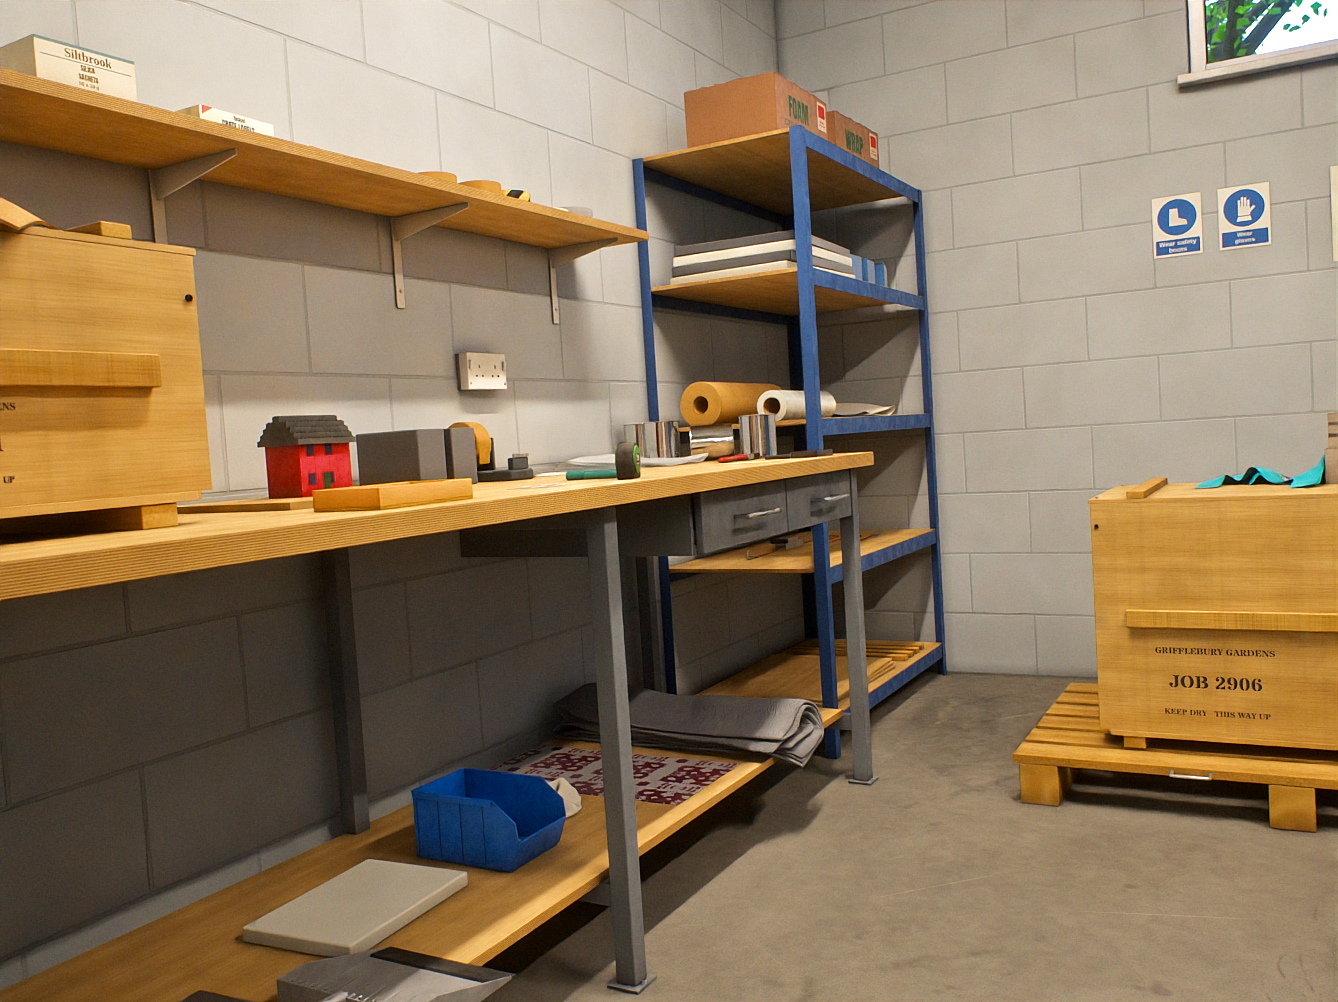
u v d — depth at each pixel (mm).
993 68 4012
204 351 2060
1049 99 3928
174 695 1984
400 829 2268
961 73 4068
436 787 2149
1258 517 2579
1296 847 2383
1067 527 4008
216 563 1179
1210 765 2580
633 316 3390
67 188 1840
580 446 3121
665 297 3547
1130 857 2387
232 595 2097
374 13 2470
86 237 1310
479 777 2204
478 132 2772
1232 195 3672
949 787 2918
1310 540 2531
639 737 2778
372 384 2430
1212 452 3761
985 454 4130
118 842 1883
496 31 2848
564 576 3034
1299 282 3600
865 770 2991
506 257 2855
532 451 2926
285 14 2251
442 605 2604
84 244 1307
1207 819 2577
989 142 4039
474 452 2370
